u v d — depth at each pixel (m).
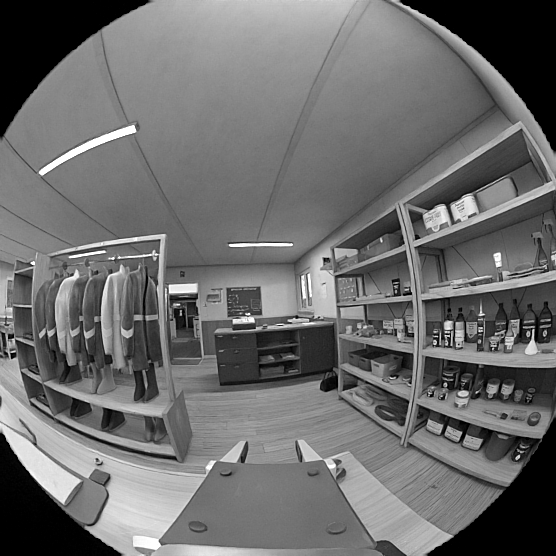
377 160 1.313
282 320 5.108
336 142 1.164
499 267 0.495
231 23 0.217
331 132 1.063
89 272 1.160
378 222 1.507
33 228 1.089
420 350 1.011
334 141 1.156
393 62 0.355
